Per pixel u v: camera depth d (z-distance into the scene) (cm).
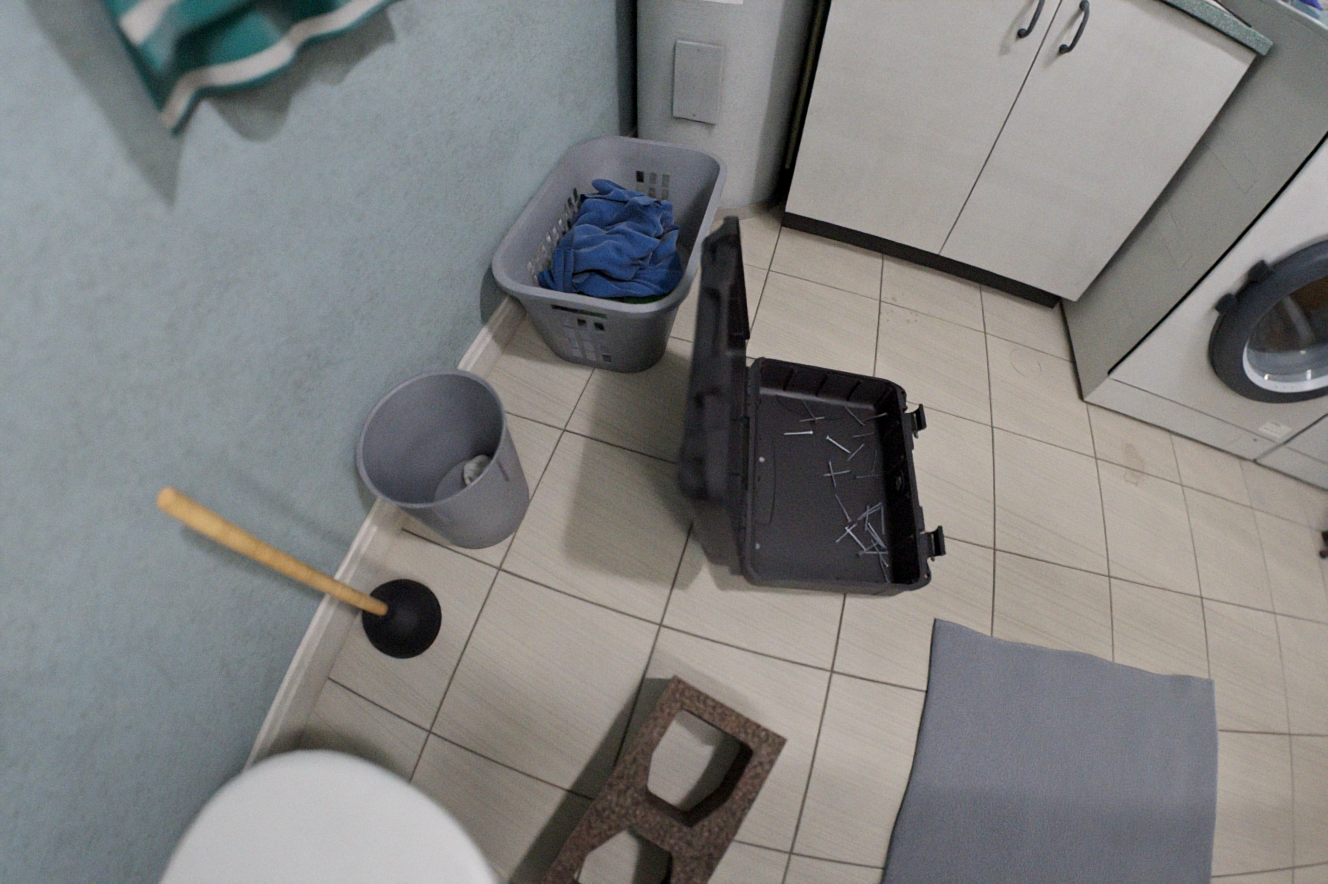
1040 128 92.7
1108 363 107.8
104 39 23.7
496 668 77.9
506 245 94.7
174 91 30.7
